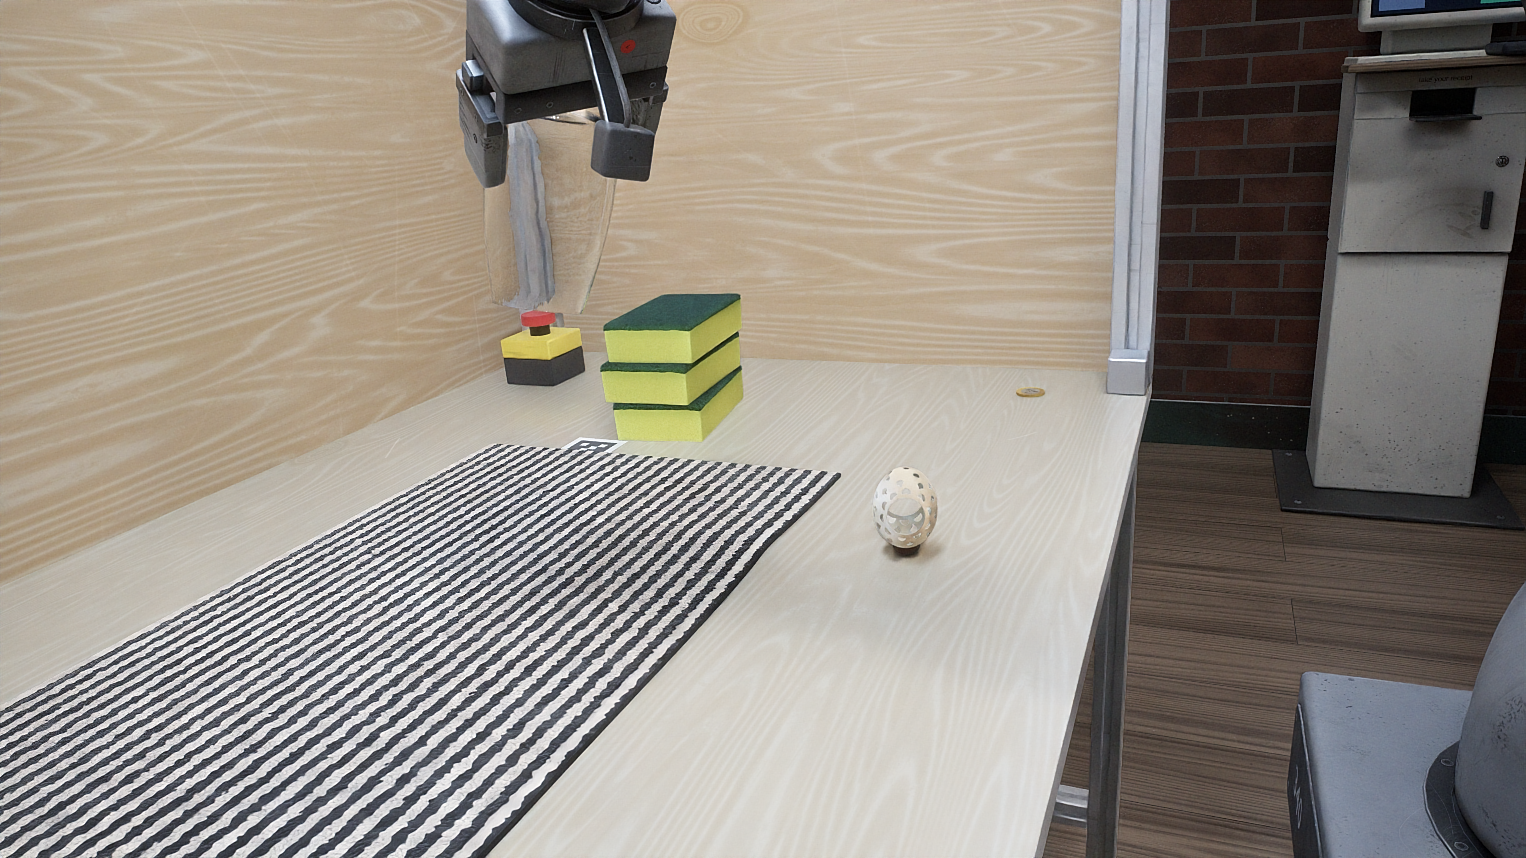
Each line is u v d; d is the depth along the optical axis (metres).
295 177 0.968
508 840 0.447
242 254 0.920
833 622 0.609
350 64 1.019
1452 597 1.983
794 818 0.447
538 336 1.181
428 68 1.120
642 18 0.514
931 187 1.073
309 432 1.004
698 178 1.178
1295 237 2.616
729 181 1.164
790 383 1.109
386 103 1.067
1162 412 2.881
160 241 0.846
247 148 0.917
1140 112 0.941
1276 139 2.561
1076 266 1.039
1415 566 2.113
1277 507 2.442
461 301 1.196
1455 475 2.367
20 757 0.526
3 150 0.729
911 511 0.756
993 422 0.935
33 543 0.767
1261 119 2.559
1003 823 0.434
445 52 1.143
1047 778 0.459
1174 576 2.155
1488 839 0.384
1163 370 2.856
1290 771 0.523
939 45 1.023
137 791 0.492
